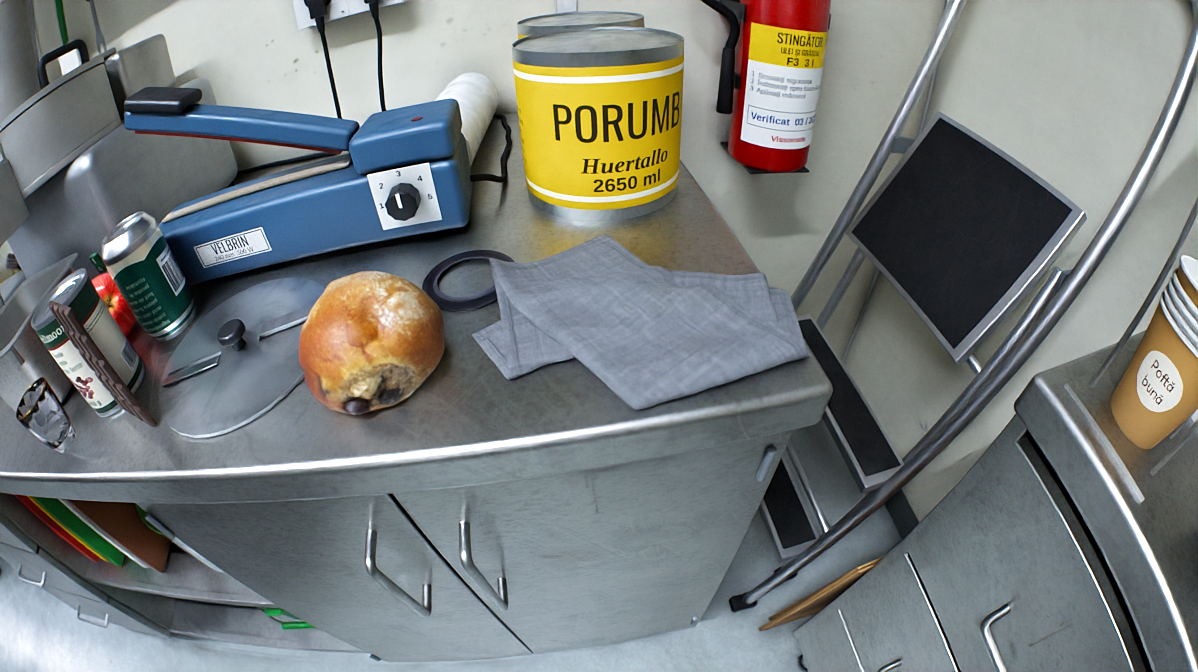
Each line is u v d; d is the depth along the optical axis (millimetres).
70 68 332
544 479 337
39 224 258
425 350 279
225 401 274
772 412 289
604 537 425
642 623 704
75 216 280
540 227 427
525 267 374
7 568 622
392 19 546
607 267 378
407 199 362
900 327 1020
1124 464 196
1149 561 151
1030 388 269
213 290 380
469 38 596
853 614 574
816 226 953
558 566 458
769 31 551
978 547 347
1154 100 310
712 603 976
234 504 300
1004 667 258
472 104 515
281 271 396
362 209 375
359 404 263
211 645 779
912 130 822
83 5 295
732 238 411
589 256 389
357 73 586
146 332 309
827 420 776
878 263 705
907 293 645
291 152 635
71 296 206
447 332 329
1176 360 162
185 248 343
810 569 1018
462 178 395
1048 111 508
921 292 623
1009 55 545
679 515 422
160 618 635
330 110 611
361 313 260
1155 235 369
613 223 429
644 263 381
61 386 257
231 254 364
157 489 235
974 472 357
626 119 370
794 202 903
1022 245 489
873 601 525
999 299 511
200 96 300
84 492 223
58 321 191
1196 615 108
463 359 310
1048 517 267
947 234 598
